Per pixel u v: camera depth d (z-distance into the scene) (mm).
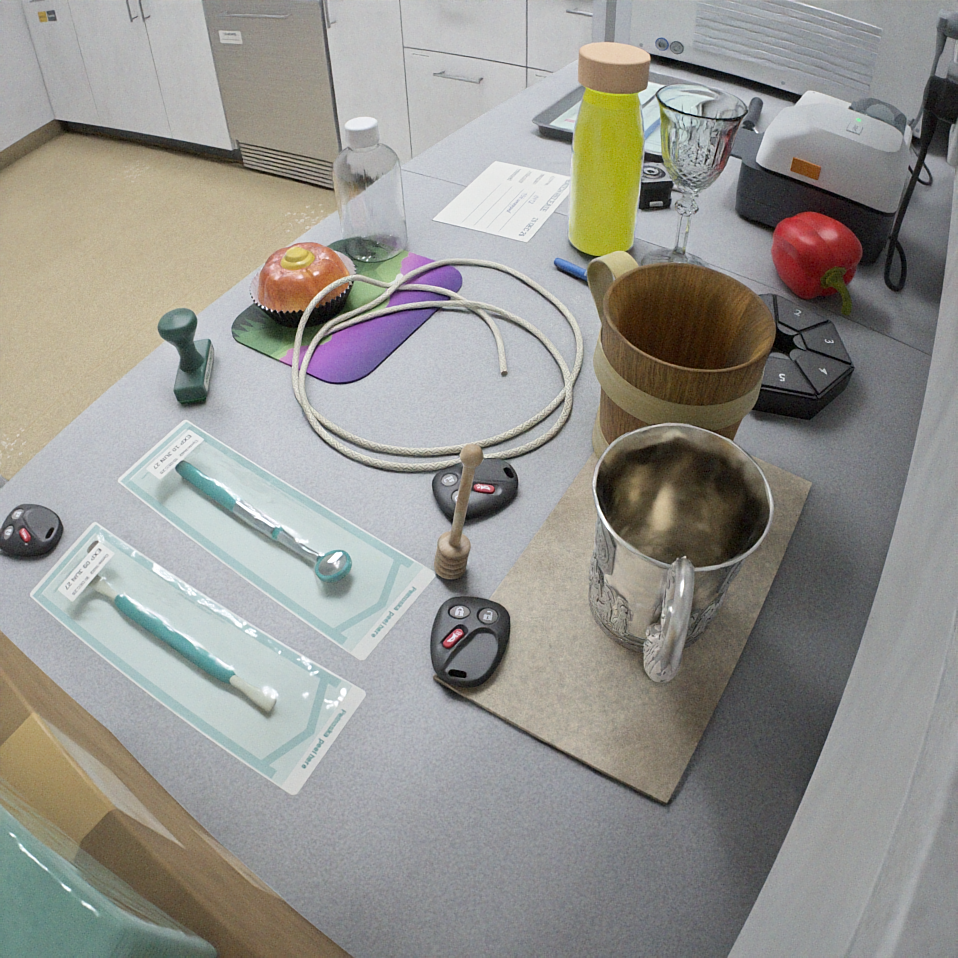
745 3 890
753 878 339
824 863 145
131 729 399
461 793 379
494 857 355
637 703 404
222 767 387
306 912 335
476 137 860
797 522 486
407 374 585
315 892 342
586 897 340
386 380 581
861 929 104
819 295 638
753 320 442
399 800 376
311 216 2449
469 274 669
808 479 510
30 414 1877
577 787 379
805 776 374
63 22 2583
